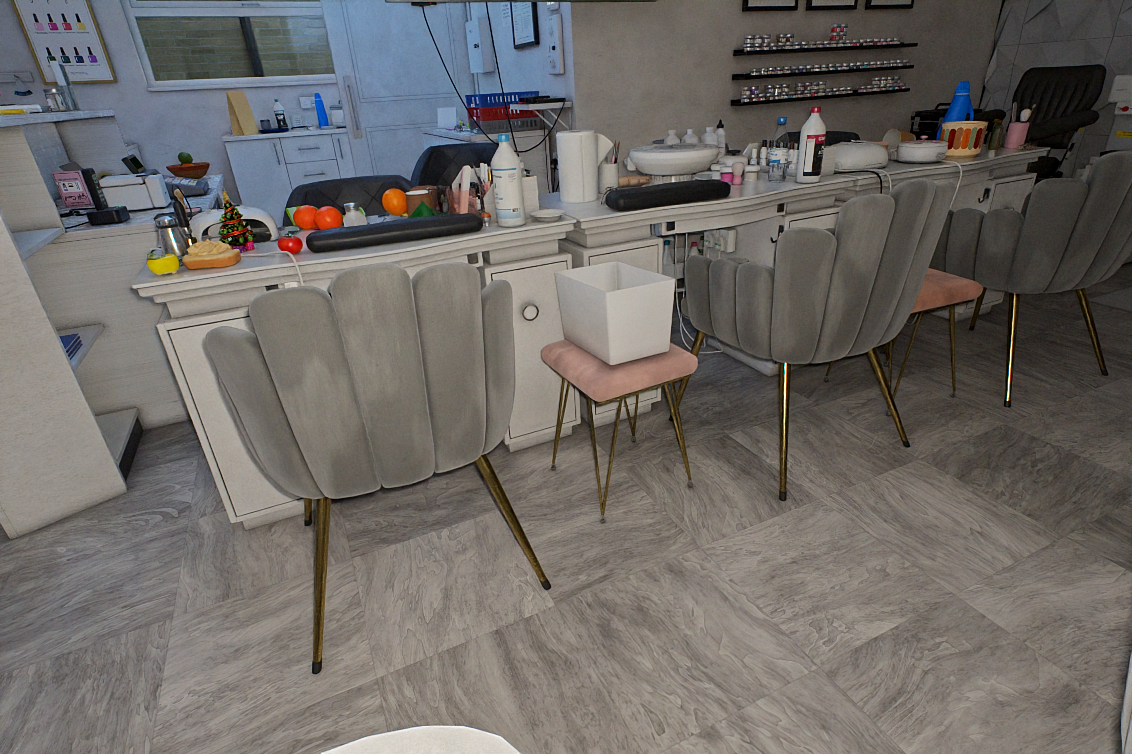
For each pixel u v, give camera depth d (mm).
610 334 1536
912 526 1644
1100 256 2019
